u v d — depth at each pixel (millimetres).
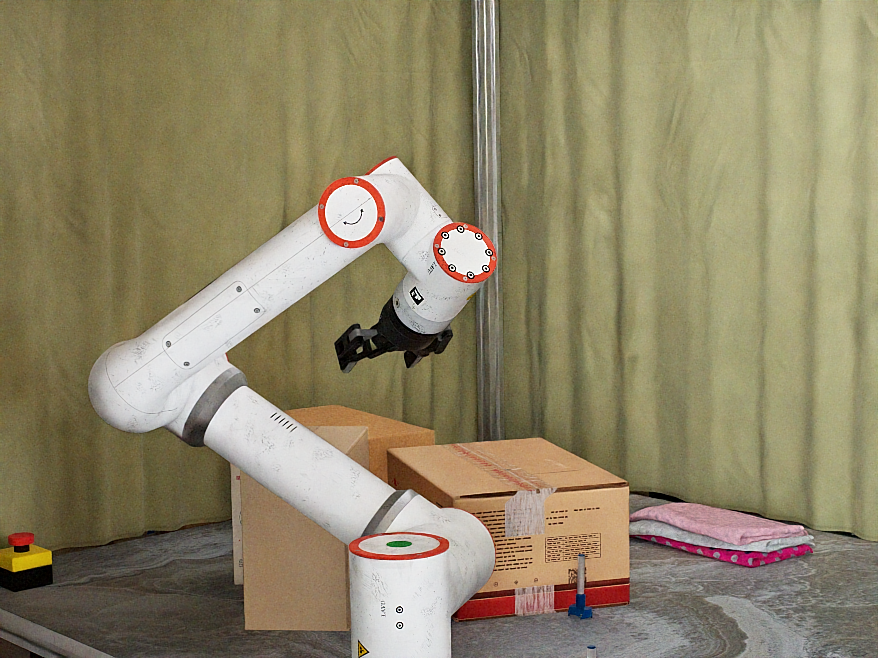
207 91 2928
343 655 2222
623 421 3188
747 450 2986
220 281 1910
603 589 2413
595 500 2394
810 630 2293
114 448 2864
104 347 2822
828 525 2848
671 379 3107
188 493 2976
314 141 3113
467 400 3420
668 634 2287
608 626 2328
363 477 2048
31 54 2696
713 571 2604
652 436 3162
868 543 2759
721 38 2930
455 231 1926
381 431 2807
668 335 3103
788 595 2464
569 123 3227
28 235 2716
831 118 2769
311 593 2328
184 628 2356
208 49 2924
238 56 2963
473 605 2358
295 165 3075
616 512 2405
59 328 2789
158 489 2932
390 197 1842
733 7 2909
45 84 2729
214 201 2950
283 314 3075
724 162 2951
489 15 3293
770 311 2903
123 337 2861
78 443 2819
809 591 2483
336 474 2039
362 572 1868
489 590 2363
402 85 3223
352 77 3160
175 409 2039
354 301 3217
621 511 2407
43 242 2745
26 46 2689
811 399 2847
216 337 1913
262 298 1886
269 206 3043
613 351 3216
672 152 3048
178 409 2049
